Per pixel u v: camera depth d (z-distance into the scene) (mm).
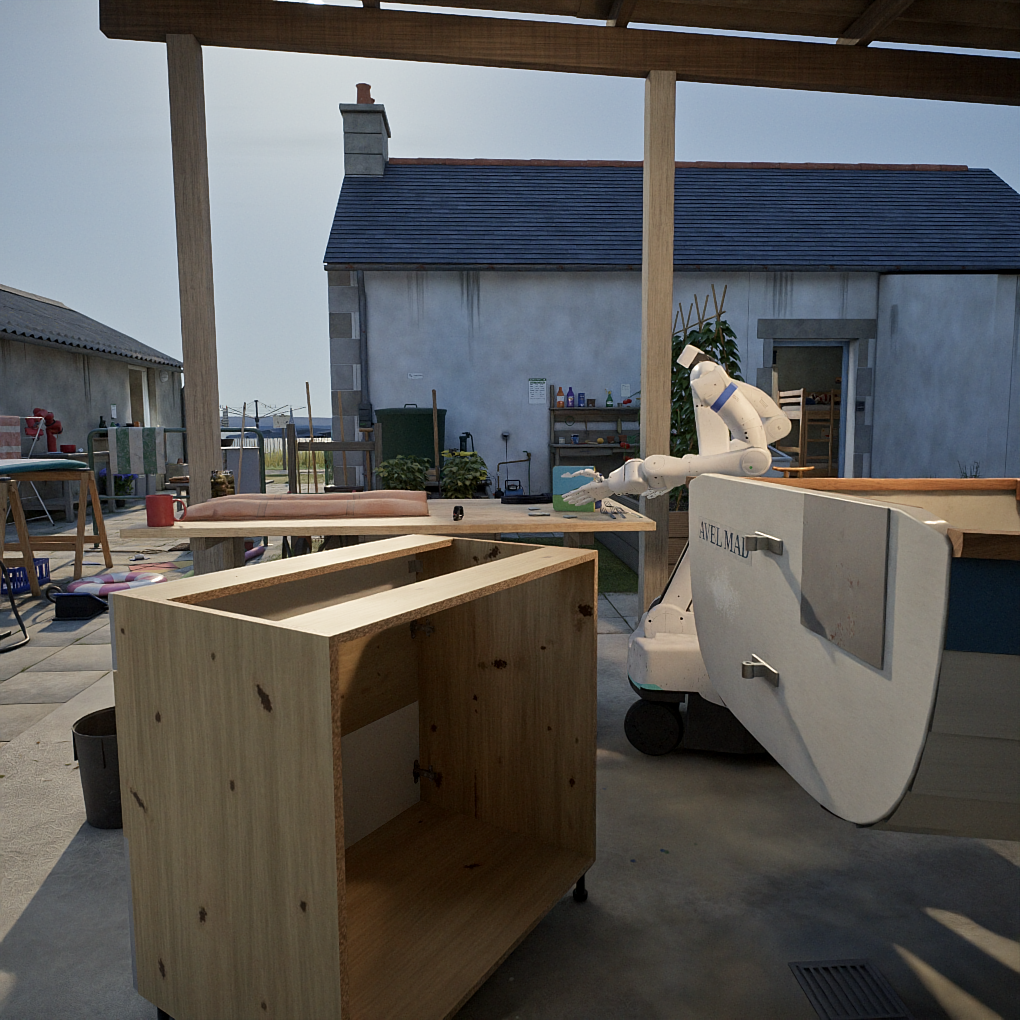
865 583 1102
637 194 10211
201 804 1185
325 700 1011
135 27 3323
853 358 9421
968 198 10464
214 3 3330
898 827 1099
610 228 9504
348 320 8914
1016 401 7310
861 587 1113
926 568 961
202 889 1206
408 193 10029
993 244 9519
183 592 1267
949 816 1035
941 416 8036
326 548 6525
